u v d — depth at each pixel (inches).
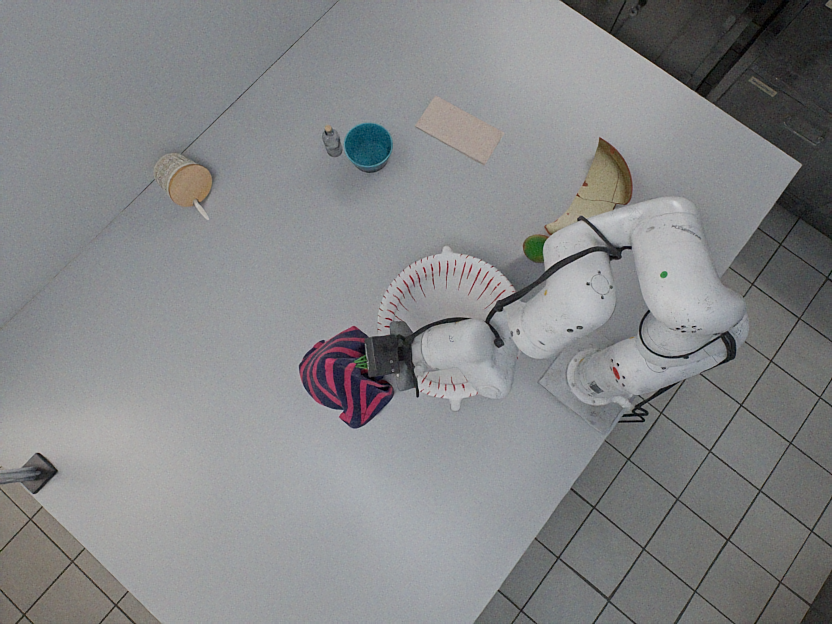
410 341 34.70
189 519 42.73
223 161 49.80
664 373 33.29
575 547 73.61
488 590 41.89
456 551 42.50
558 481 43.82
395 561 42.26
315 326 46.42
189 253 47.74
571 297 25.34
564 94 51.96
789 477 76.14
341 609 41.43
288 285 47.21
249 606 41.38
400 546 42.52
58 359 45.44
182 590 41.56
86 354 45.57
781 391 78.89
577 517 74.49
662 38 76.19
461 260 42.60
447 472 43.85
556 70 52.55
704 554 73.67
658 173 50.21
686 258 23.44
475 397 45.25
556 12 54.07
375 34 53.16
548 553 73.38
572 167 50.21
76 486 43.16
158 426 44.32
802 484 75.95
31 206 40.38
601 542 73.81
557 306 26.00
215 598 41.47
